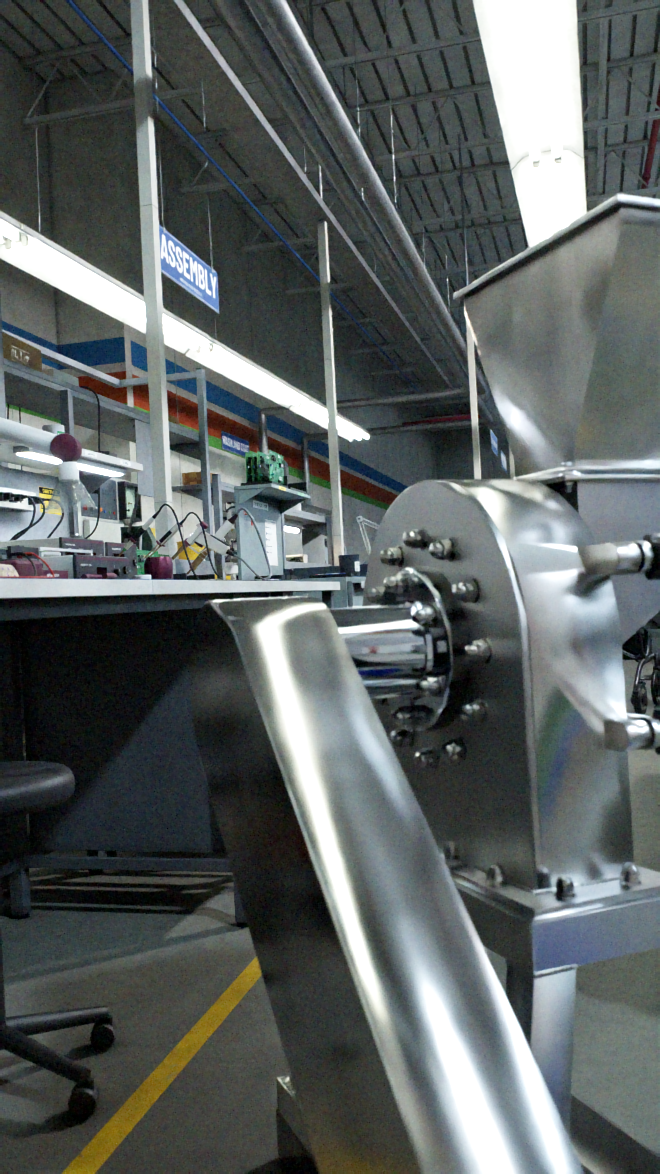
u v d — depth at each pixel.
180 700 2.707
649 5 7.242
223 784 1.091
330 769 0.925
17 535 2.815
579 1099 1.402
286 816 0.904
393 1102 0.716
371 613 1.186
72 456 2.423
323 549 12.124
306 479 13.794
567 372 1.262
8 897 2.993
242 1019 2.034
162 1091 1.747
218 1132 1.603
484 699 1.131
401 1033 0.749
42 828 2.812
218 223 11.241
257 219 12.439
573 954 1.004
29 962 2.427
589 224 1.209
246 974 2.277
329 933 0.818
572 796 1.072
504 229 13.227
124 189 8.903
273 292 13.160
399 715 1.218
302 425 14.182
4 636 2.786
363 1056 0.763
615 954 1.023
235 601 1.094
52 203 8.923
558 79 3.821
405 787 0.929
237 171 11.017
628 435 1.281
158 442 3.927
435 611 1.160
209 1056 1.874
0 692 2.790
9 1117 1.684
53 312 8.870
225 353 7.811
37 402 3.608
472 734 1.159
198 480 4.897
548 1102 0.734
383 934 0.808
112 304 6.253
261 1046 1.906
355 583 3.866
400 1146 0.708
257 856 0.989
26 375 3.238
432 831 1.261
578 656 1.081
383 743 0.964
